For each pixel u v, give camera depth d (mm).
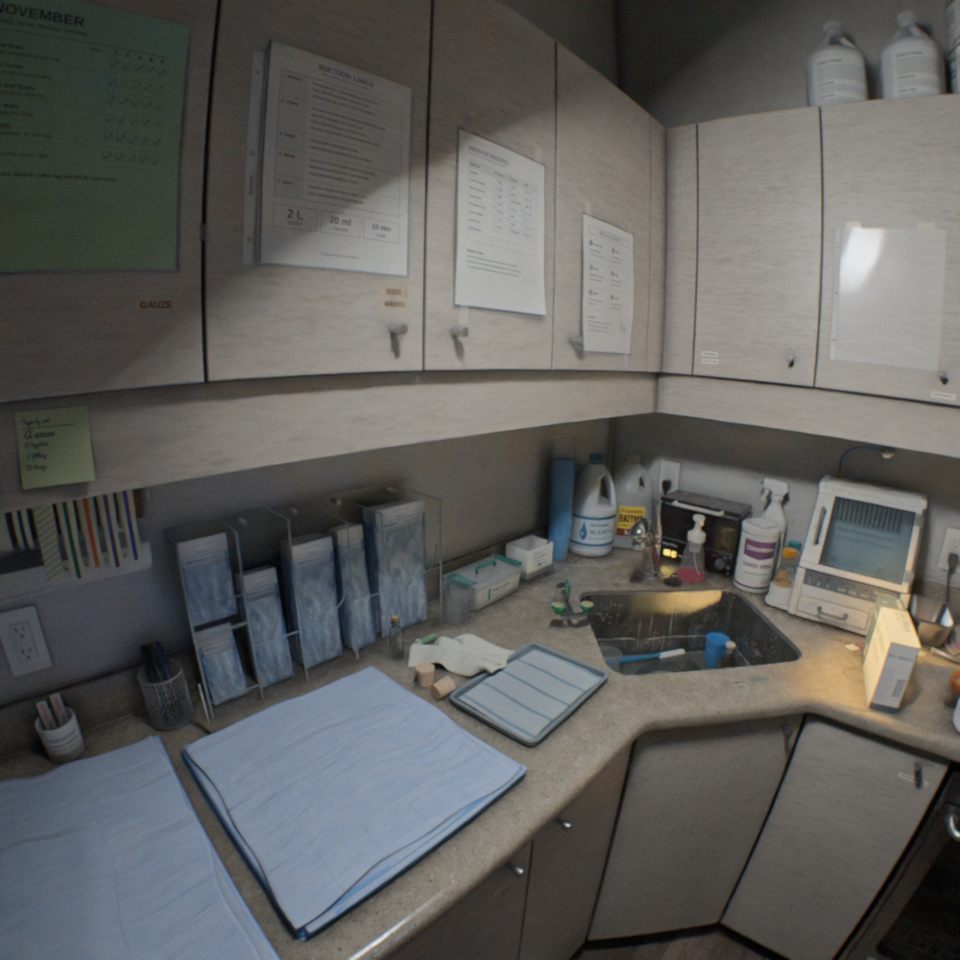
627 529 1661
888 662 782
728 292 1147
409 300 702
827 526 1163
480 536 1420
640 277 1157
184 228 466
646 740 897
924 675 884
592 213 976
